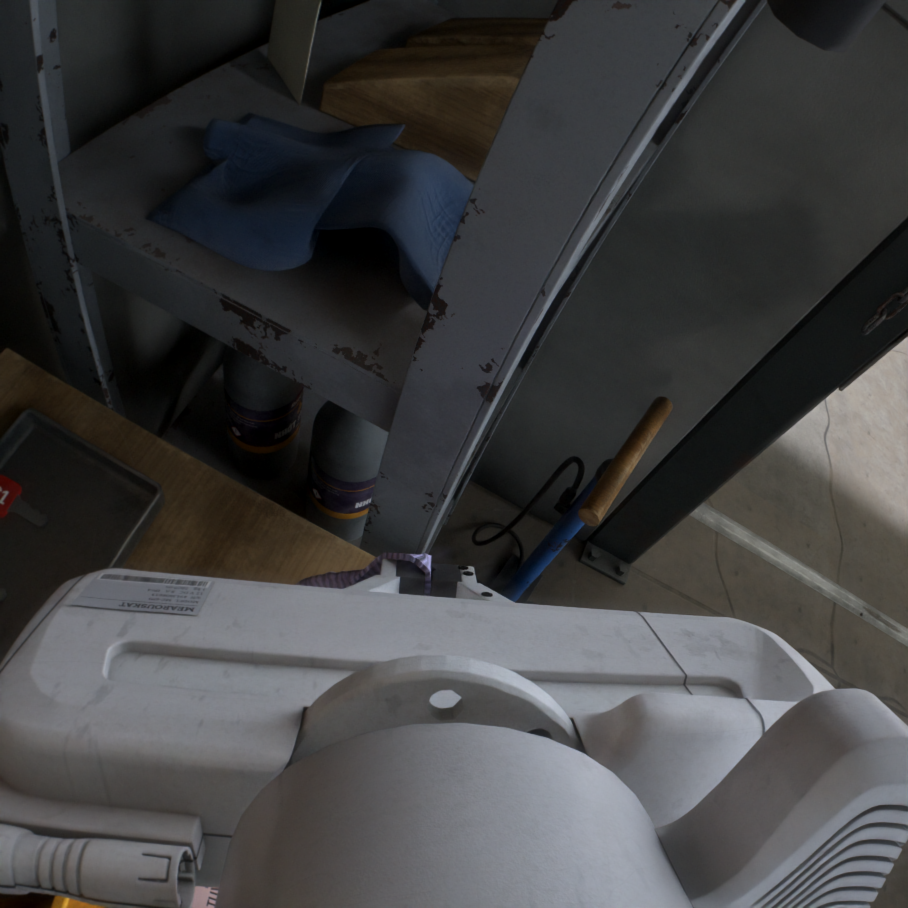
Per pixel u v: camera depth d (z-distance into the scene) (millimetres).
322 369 337
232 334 324
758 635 188
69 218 259
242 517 357
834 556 1855
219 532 346
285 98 369
